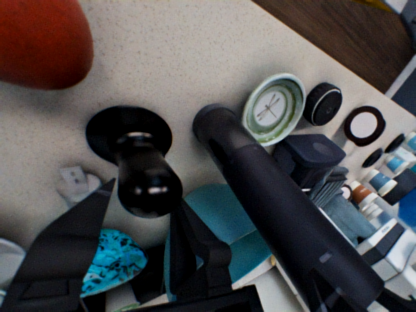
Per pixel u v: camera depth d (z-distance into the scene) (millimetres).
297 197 136
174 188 135
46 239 73
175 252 145
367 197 759
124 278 224
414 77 2123
